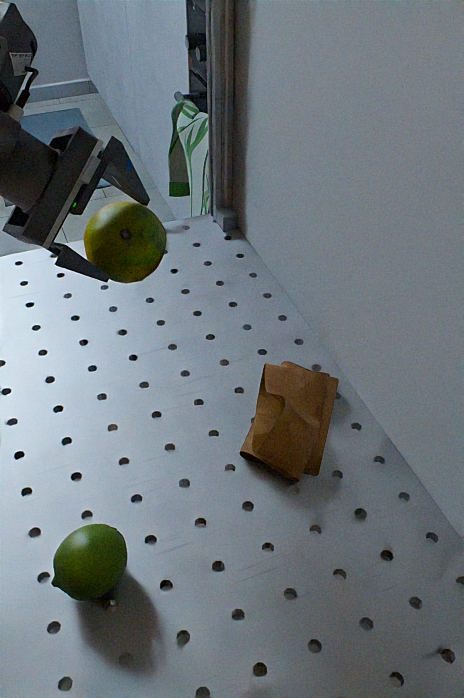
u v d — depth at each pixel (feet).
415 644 1.872
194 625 1.903
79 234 7.522
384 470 2.305
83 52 9.887
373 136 1.987
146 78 6.771
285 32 2.347
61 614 1.921
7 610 1.927
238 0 2.656
